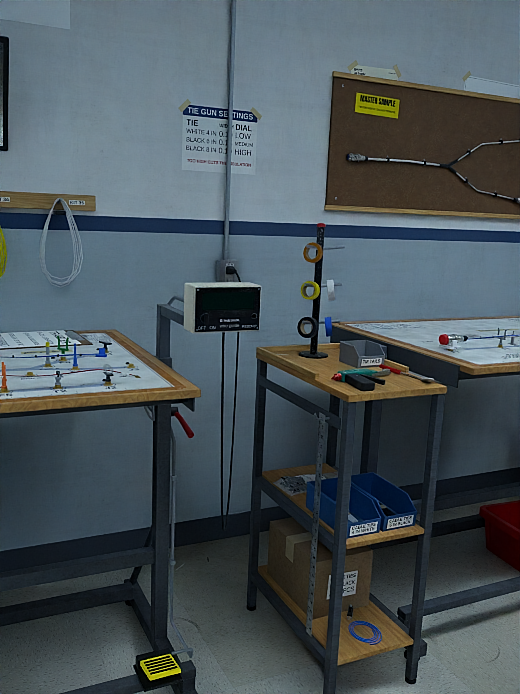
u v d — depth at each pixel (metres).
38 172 2.146
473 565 2.573
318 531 1.778
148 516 2.544
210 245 2.439
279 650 2.022
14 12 2.029
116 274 2.315
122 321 2.356
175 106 2.289
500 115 2.863
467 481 3.215
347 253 2.691
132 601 2.155
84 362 1.656
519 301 3.137
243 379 2.602
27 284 2.198
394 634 1.890
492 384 3.167
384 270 2.782
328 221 2.626
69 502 2.402
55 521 2.394
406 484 3.061
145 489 2.517
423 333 2.296
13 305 2.192
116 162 2.242
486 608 2.289
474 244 2.957
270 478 2.105
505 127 2.886
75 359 1.562
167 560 1.910
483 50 2.778
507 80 2.860
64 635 2.049
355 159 2.580
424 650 1.979
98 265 2.283
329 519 1.796
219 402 2.578
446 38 2.691
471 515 2.762
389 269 2.792
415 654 1.883
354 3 2.494
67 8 2.089
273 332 2.618
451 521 2.698
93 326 2.316
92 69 2.155
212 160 2.379
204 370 2.525
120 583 2.345
